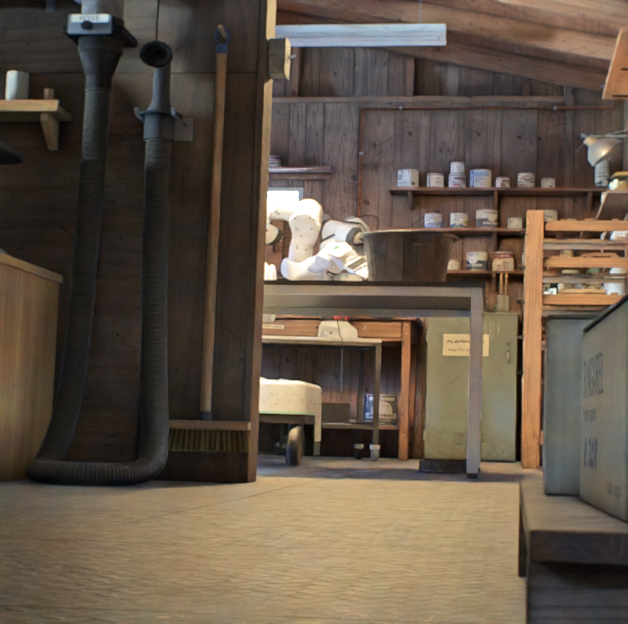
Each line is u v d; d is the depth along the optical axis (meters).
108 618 0.971
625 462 0.723
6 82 3.785
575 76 7.979
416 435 7.876
